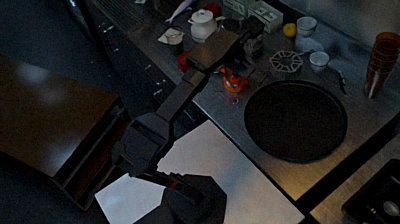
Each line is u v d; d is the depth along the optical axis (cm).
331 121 119.4
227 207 104.8
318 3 137.8
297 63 133.8
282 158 112.2
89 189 215.5
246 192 107.0
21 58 315.2
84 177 205.9
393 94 123.6
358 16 124.9
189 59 76.0
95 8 191.2
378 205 103.1
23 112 207.8
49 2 371.4
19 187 226.9
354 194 100.0
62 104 207.5
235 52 81.2
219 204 104.8
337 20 134.3
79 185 202.9
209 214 102.2
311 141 115.4
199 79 74.2
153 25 168.9
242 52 89.0
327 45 141.6
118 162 70.8
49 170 178.4
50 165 180.3
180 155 118.8
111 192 113.3
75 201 199.1
